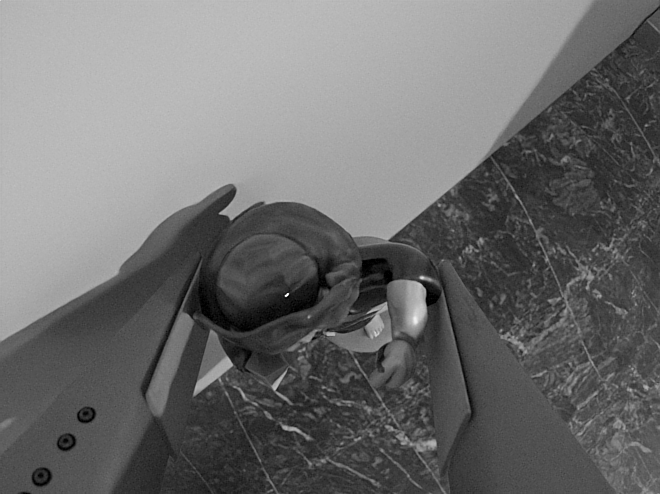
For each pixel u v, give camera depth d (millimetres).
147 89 67
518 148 440
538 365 392
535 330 399
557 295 407
